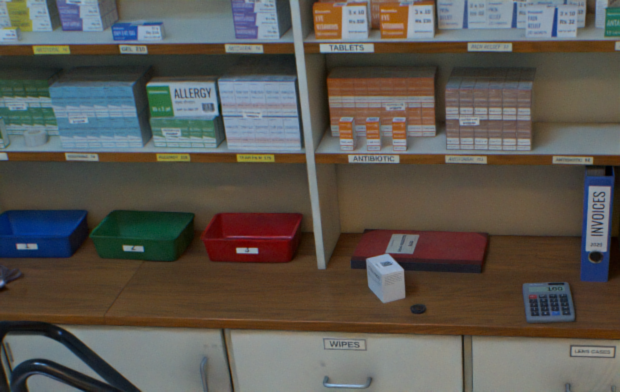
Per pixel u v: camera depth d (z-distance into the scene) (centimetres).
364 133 236.4
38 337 238.0
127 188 262.5
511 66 234.1
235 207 261.7
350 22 215.4
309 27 221.9
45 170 262.5
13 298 239.8
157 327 232.6
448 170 249.4
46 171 262.6
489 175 248.8
